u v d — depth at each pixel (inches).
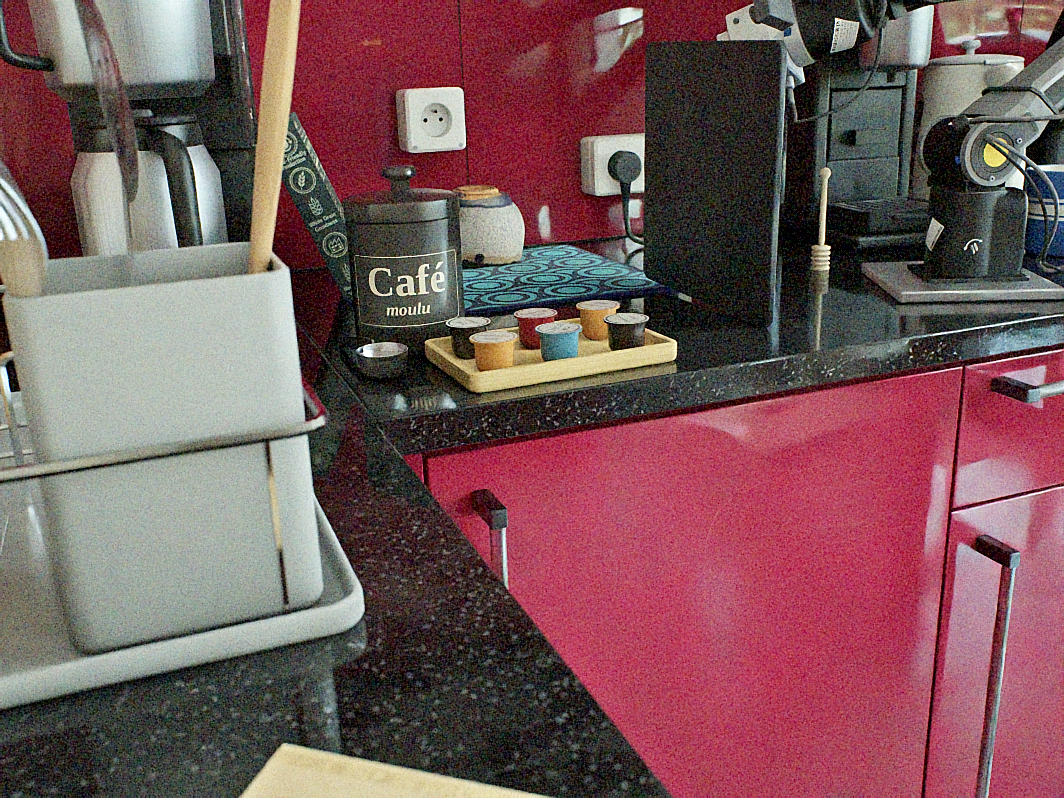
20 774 14.08
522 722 14.76
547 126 51.76
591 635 33.31
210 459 16.25
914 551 37.64
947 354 34.56
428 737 14.51
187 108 36.56
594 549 32.44
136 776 13.94
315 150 47.94
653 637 34.28
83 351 15.12
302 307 41.51
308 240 48.96
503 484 30.60
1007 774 43.25
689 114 38.02
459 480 30.03
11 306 14.74
